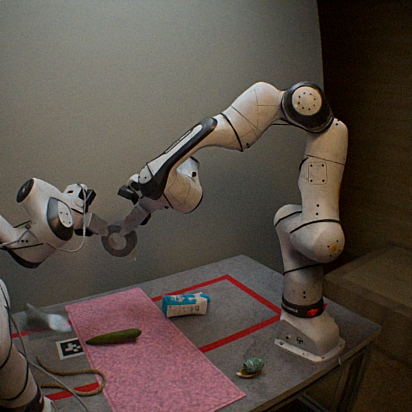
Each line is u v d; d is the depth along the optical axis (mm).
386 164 2545
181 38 1320
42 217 746
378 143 2571
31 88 1077
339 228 806
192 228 1547
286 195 1800
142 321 1115
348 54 2596
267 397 760
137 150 1341
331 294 2155
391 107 2381
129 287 1353
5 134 1067
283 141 1712
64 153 1197
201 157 1493
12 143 1088
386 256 2407
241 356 928
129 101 1278
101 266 1365
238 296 1254
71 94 1159
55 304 1221
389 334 1764
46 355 926
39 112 1114
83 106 1193
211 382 826
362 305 1934
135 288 1337
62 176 1212
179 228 1514
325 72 2866
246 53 1491
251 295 1254
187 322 1110
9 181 1111
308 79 1719
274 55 1573
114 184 1323
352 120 2749
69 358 921
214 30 1384
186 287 1340
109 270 1387
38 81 1084
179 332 1051
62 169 1206
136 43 1233
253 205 1698
